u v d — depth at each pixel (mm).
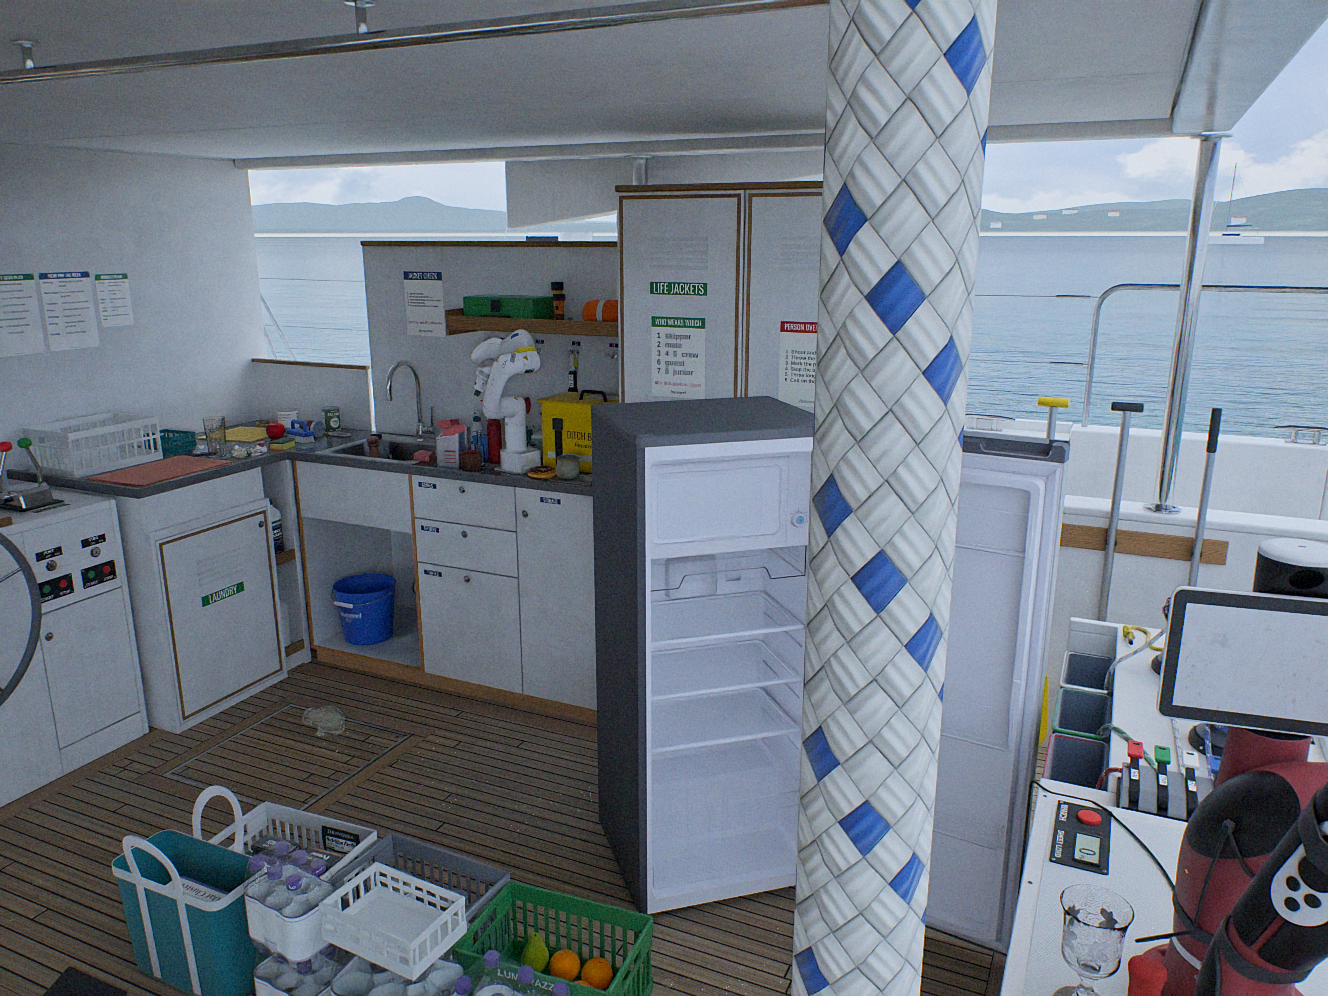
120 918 2714
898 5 56
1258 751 1147
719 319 3167
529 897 2520
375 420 4542
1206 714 1162
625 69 2073
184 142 3721
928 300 60
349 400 4580
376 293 4373
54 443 3870
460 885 2657
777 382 3134
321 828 2821
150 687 3711
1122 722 2098
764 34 1709
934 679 68
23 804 3257
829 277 63
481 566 3806
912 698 67
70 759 3446
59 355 3918
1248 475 3924
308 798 3288
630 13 1275
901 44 57
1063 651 3497
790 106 2689
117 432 4099
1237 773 1171
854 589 65
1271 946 886
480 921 2399
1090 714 2322
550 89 2361
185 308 4416
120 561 3539
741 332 3147
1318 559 1079
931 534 64
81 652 3440
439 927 2104
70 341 3950
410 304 4309
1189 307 3128
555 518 3611
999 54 1906
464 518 3787
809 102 2607
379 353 4443
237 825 2460
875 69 57
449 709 3900
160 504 3569
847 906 71
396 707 3918
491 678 3916
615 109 2747
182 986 2428
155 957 2439
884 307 60
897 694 67
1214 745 1959
